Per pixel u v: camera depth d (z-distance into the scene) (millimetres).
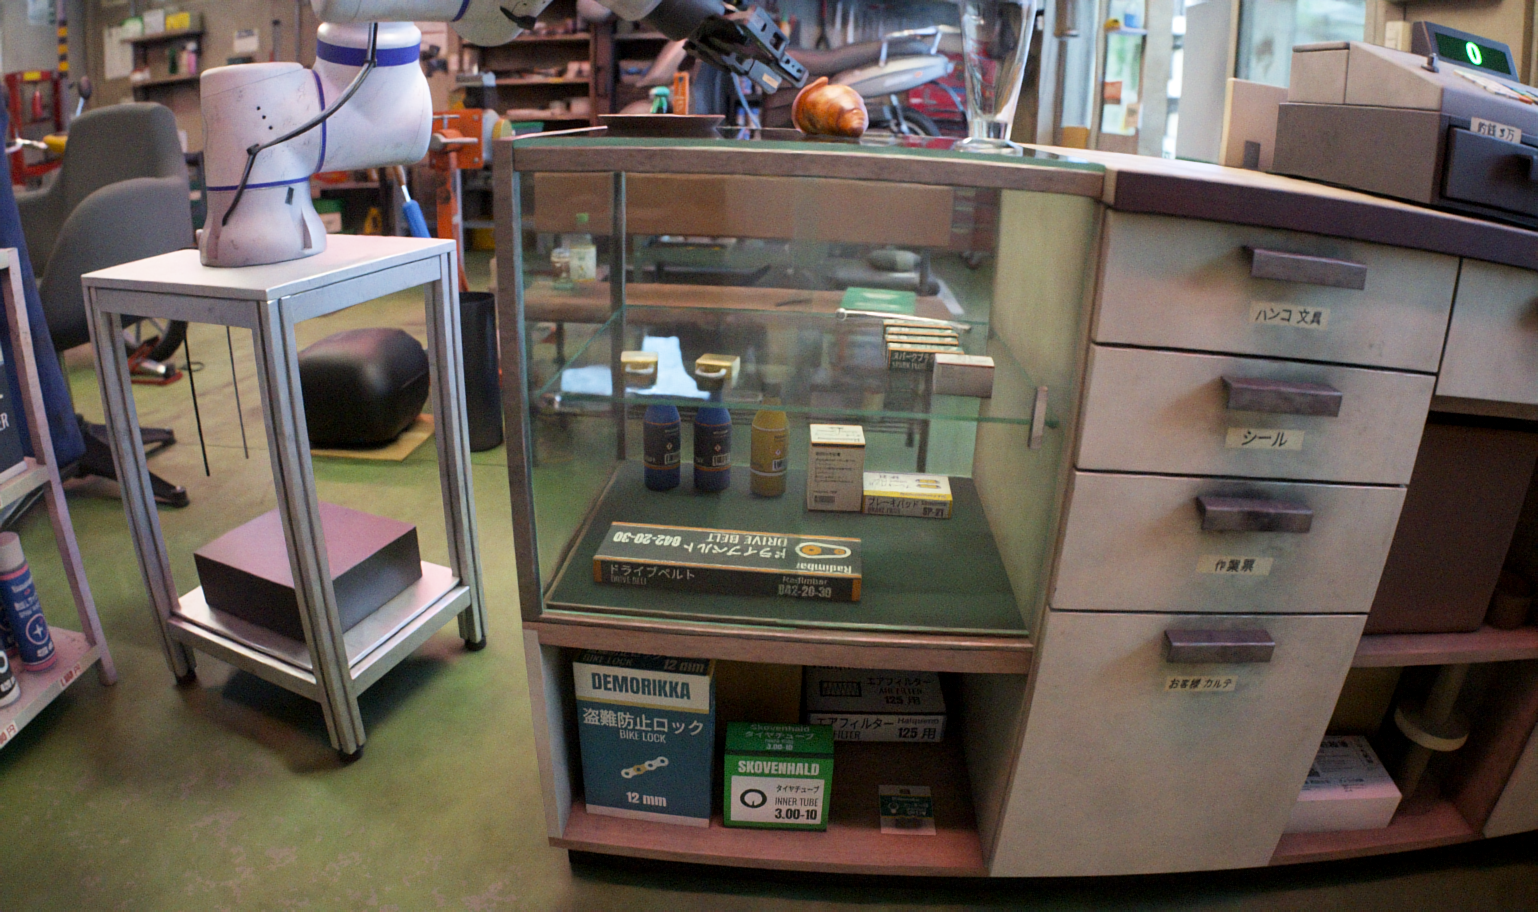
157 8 5562
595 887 1078
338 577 1304
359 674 1257
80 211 1643
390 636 1354
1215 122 3870
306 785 1199
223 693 1378
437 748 1312
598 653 1025
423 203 6006
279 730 1308
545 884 1076
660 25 810
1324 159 908
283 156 1152
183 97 5808
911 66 4121
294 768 1230
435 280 1333
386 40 1159
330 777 1223
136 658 1436
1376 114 792
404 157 1298
